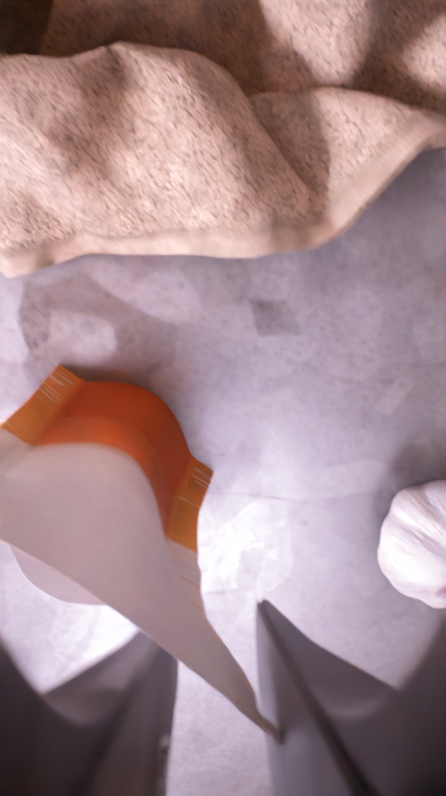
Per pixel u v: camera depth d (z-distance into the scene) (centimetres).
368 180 20.3
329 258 24.7
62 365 25.6
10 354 25.5
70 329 25.3
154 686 9.9
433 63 21.9
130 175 20.8
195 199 20.2
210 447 26.3
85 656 28.4
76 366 25.6
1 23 20.4
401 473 26.6
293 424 26.2
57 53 20.1
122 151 20.3
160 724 10.8
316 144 21.2
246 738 29.4
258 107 20.9
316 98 20.6
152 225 22.1
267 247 20.3
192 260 24.7
